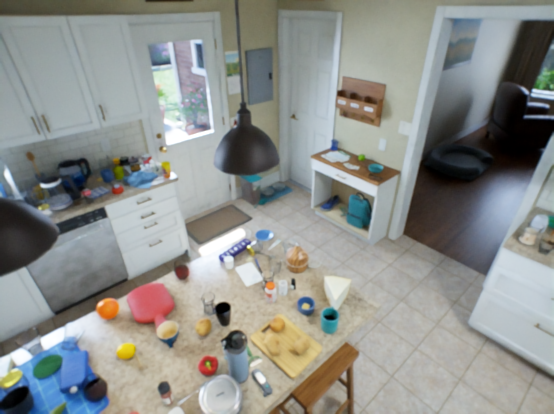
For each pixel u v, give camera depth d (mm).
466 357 2449
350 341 2565
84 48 2339
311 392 1617
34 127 2330
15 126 2266
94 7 2547
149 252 3044
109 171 2779
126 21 2443
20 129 2290
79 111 2479
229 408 1193
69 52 2293
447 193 4457
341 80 3361
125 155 3149
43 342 1525
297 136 4359
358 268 3248
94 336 1549
